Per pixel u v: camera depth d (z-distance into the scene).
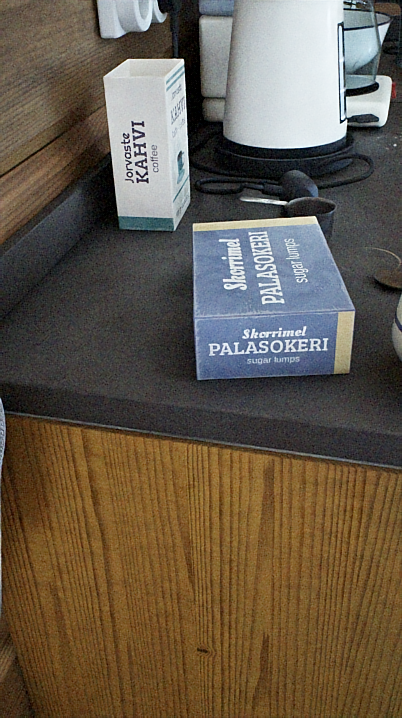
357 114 1.013
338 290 0.508
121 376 0.520
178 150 0.731
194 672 0.656
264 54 0.811
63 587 0.636
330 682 0.610
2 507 0.596
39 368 0.533
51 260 0.672
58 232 0.680
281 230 0.604
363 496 0.486
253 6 0.799
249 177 0.877
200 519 0.541
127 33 0.838
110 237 0.736
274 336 0.493
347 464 0.477
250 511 0.522
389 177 0.858
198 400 0.492
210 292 0.515
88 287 0.642
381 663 0.579
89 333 0.574
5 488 0.581
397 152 0.939
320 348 0.499
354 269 0.653
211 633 0.616
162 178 0.711
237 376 0.510
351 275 0.643
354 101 1.014
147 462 0.522
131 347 0.553
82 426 0.522
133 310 0.603
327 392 0.494
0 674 0.705
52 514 0.584
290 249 0.571
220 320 0.485
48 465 0.552
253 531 0.533
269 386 0.503
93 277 0.659
